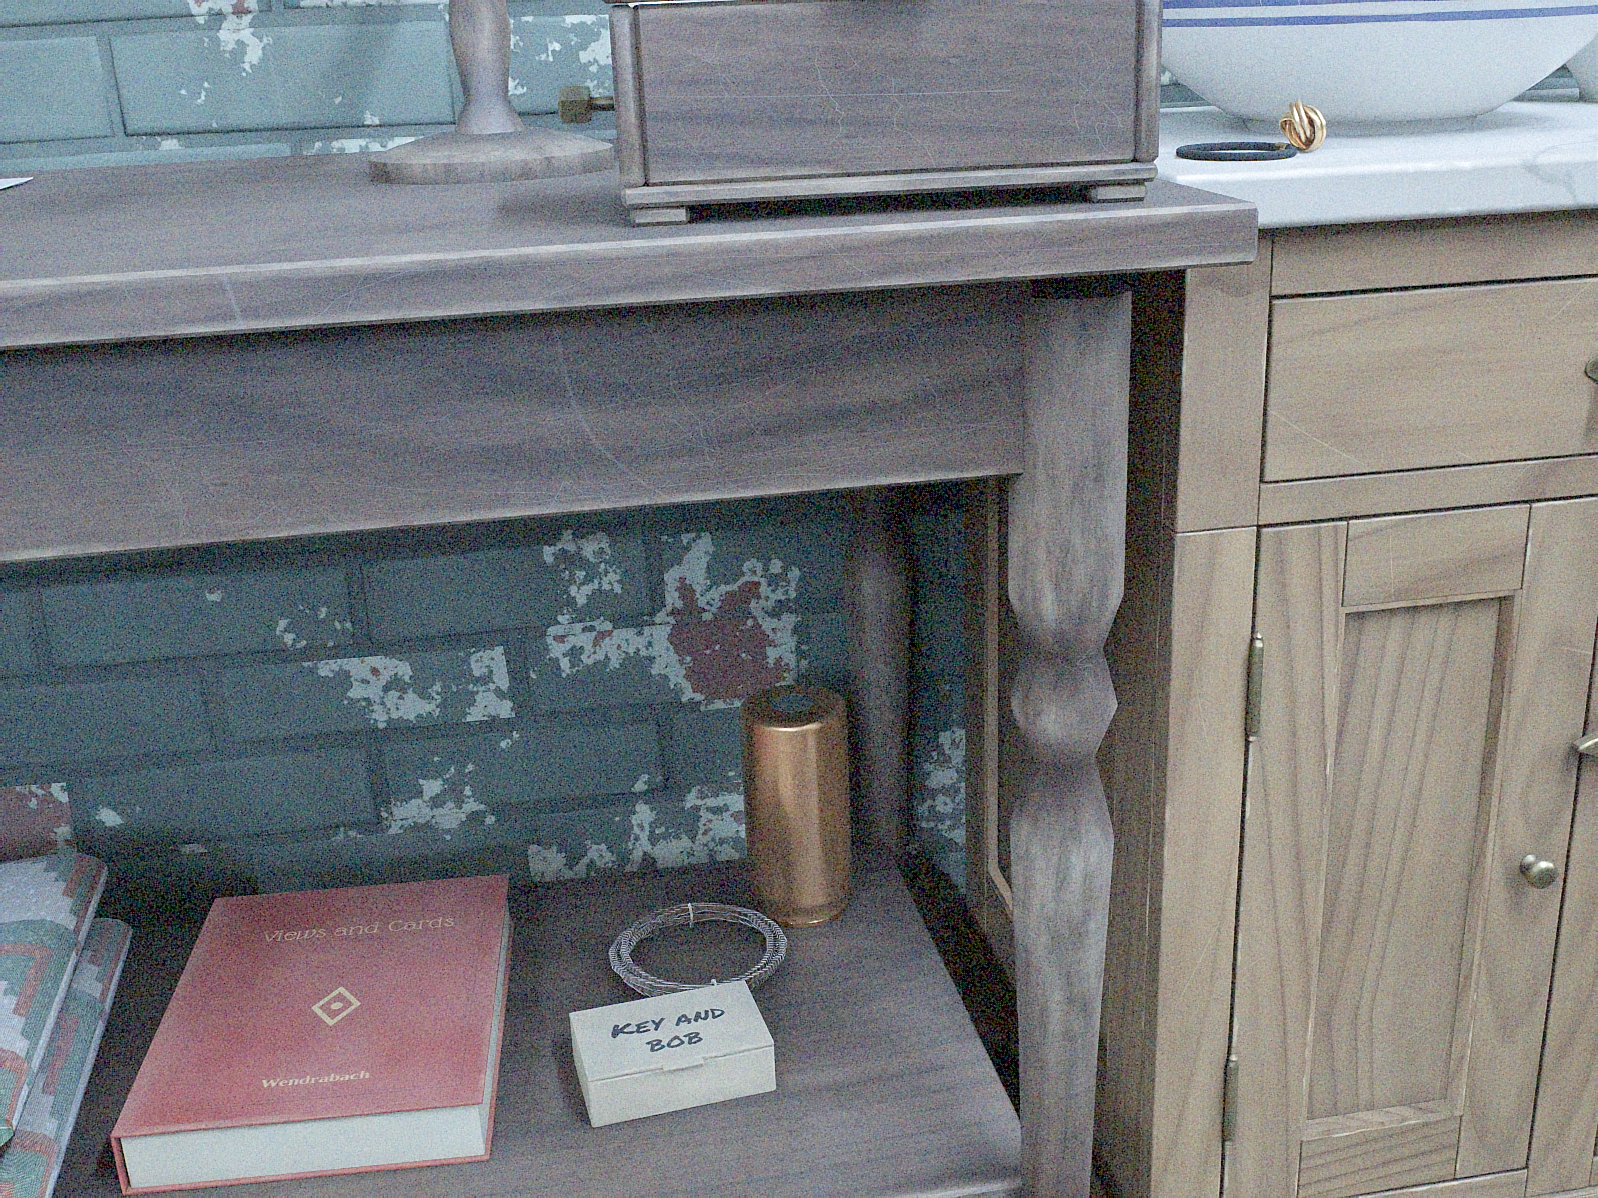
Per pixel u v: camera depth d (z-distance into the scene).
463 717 1.295
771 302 0.701
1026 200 0.711
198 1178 0.924
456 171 0.874
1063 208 0.681
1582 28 0.895
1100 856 0.806
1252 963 0.962
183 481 0.683
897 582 1.196
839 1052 1.021
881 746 1.240
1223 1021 0.972
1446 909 0.986
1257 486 0.865
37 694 1.230
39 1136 0.909
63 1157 0.920
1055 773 0.796
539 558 1.261
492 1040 1.019
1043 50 0.665
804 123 0.665
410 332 0.679
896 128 0.669
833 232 0.649
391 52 1.129
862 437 0.727
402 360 0.682
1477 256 0.845
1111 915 1.028
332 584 1.241
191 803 1.276
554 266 0.634
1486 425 0.876
